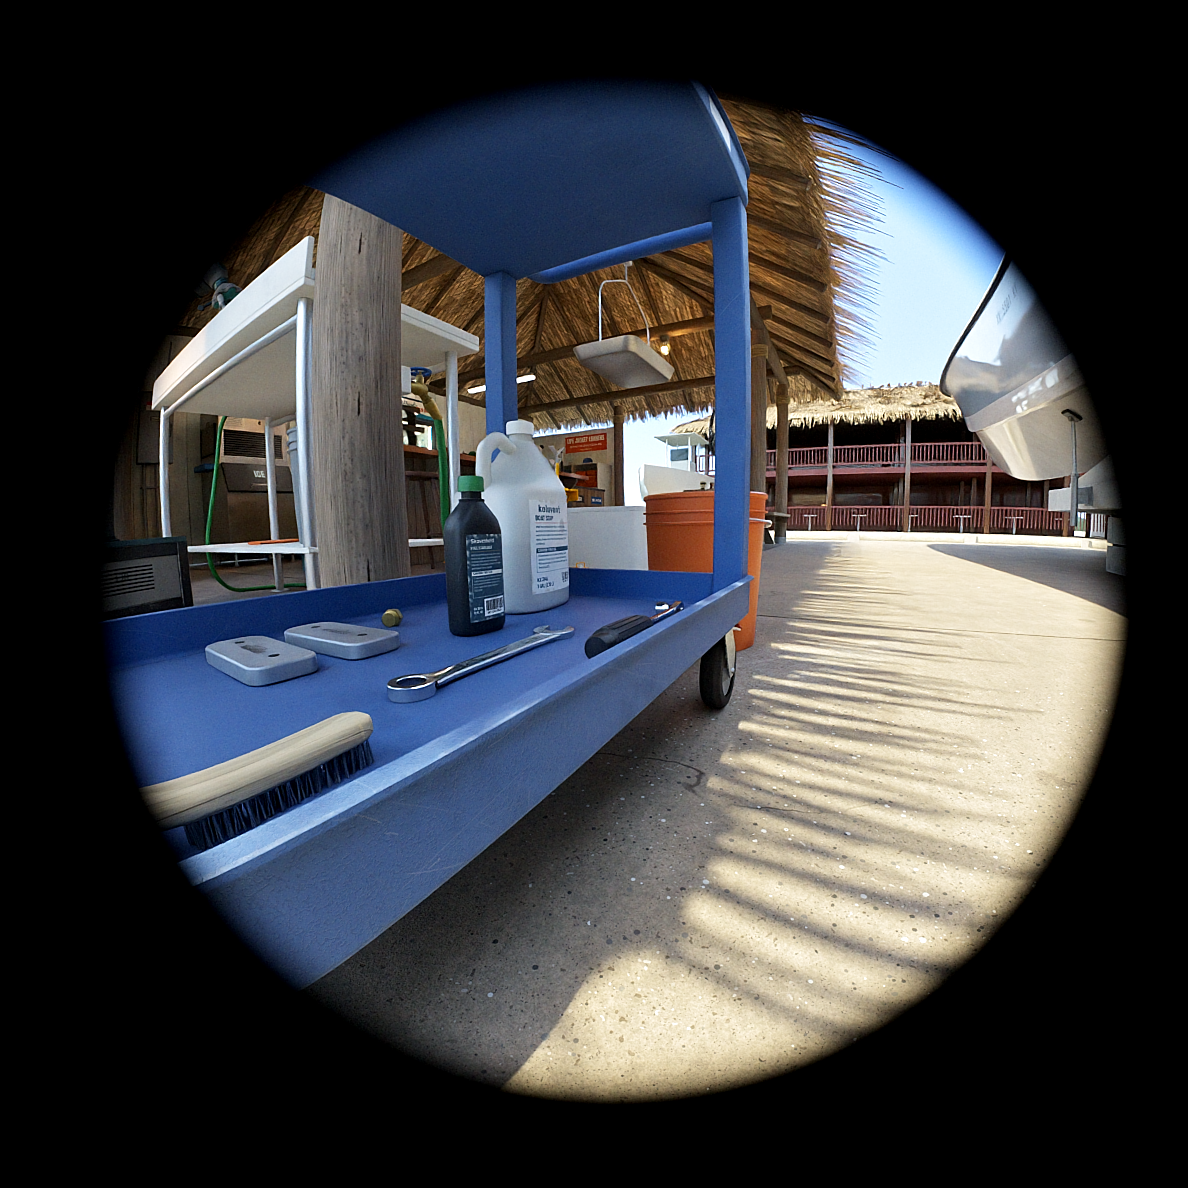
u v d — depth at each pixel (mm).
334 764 217
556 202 600
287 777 189
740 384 620
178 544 1277
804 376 6691
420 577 731
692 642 426
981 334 3256
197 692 332
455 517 512
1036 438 3110
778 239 3332
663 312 6449
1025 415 2824
